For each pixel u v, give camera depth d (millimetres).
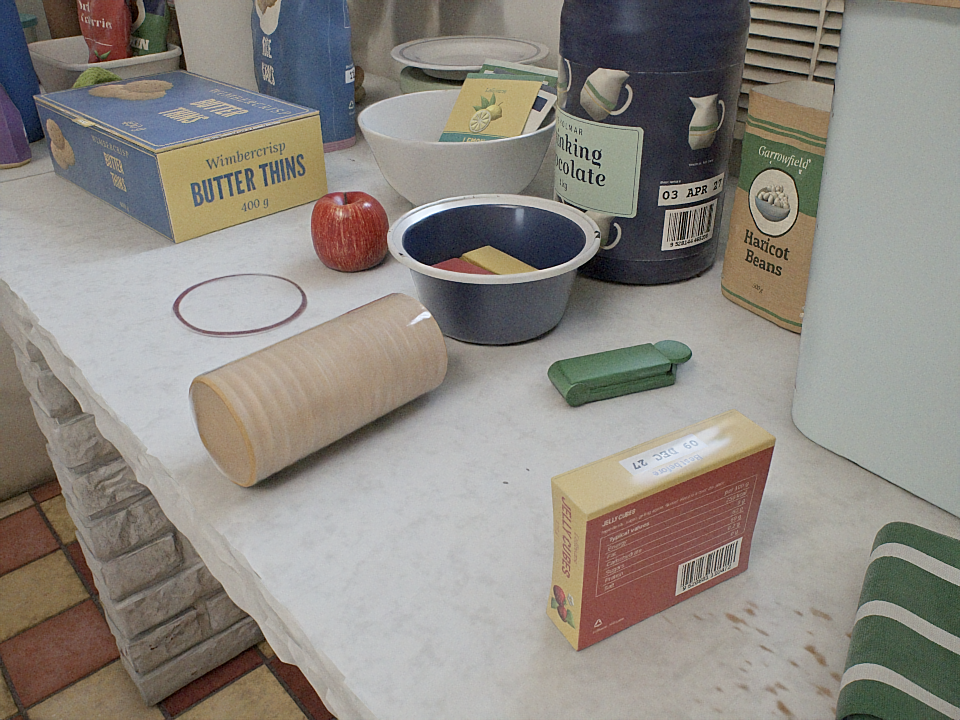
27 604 1384
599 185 599
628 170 584
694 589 364
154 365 543
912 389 398
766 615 358
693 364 534
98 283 649
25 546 1502
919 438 405
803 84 563
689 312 595
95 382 527
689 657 340
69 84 1061
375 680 333
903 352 395
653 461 328
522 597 369
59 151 835
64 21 1203
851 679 307
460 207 616
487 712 319
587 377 488
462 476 440
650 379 504
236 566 404
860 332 409
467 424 481
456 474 442
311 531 407
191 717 1198
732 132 603
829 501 420
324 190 800
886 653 312
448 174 687
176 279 653
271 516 417
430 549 395
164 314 603
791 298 556
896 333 394
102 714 1204
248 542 401
